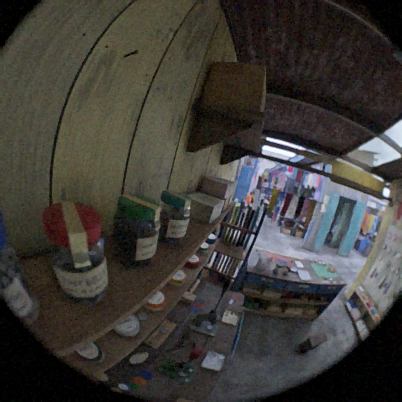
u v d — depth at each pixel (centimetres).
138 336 20.4
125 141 27.5
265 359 45.5
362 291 63.3
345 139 119.6
